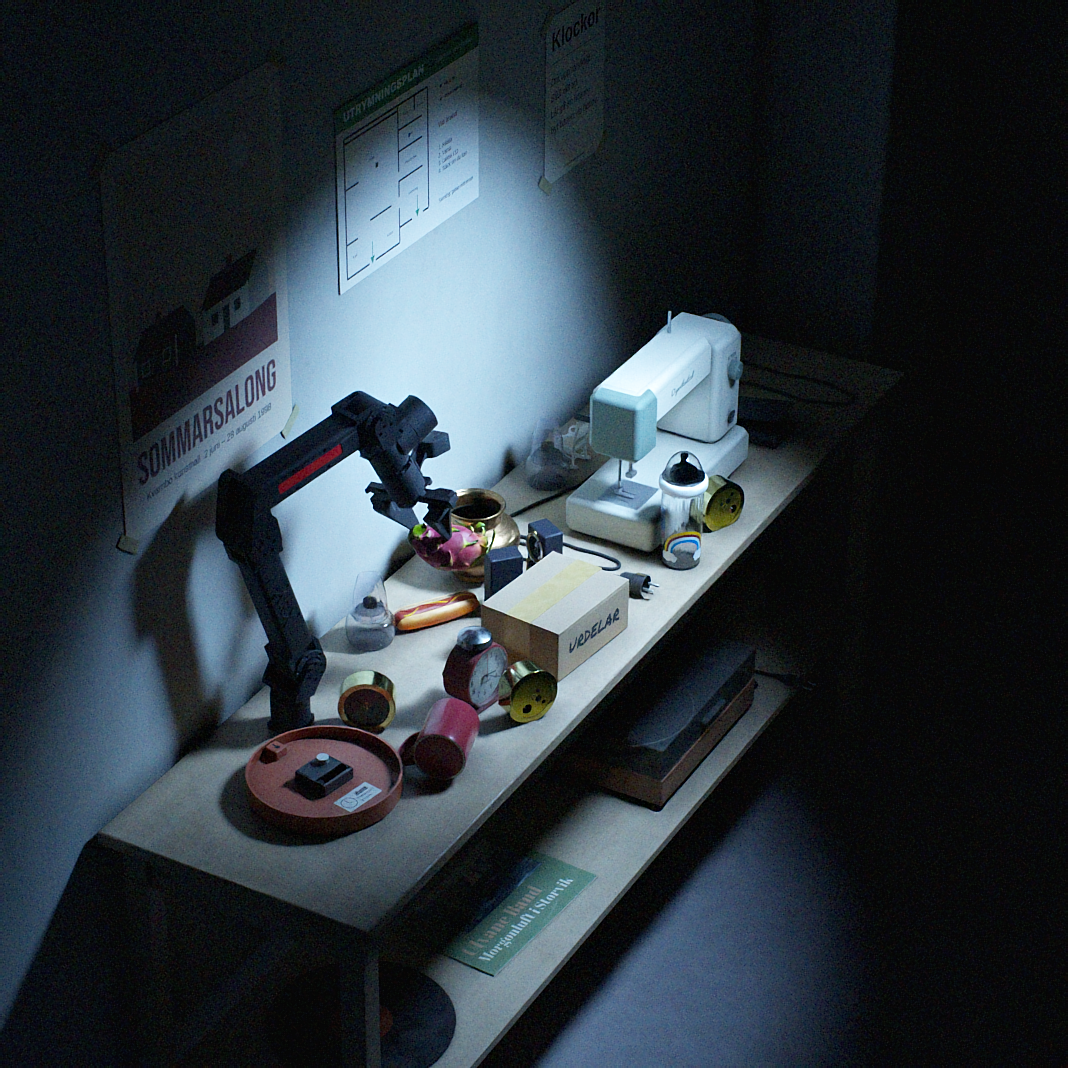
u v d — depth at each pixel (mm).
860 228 5573
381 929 3916
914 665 5917
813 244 5642
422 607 4534
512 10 4574
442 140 4472
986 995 5014
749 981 5041
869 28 5370
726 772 5087
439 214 4526
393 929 4033
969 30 6153
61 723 3939
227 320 4049
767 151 5600
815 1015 4964
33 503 3745
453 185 4543
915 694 5825
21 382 3652
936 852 5369
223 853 4030
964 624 6054
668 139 5241
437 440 4272
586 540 4777
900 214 5632
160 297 3882
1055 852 5372
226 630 4273
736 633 5461
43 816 3959
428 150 4441
